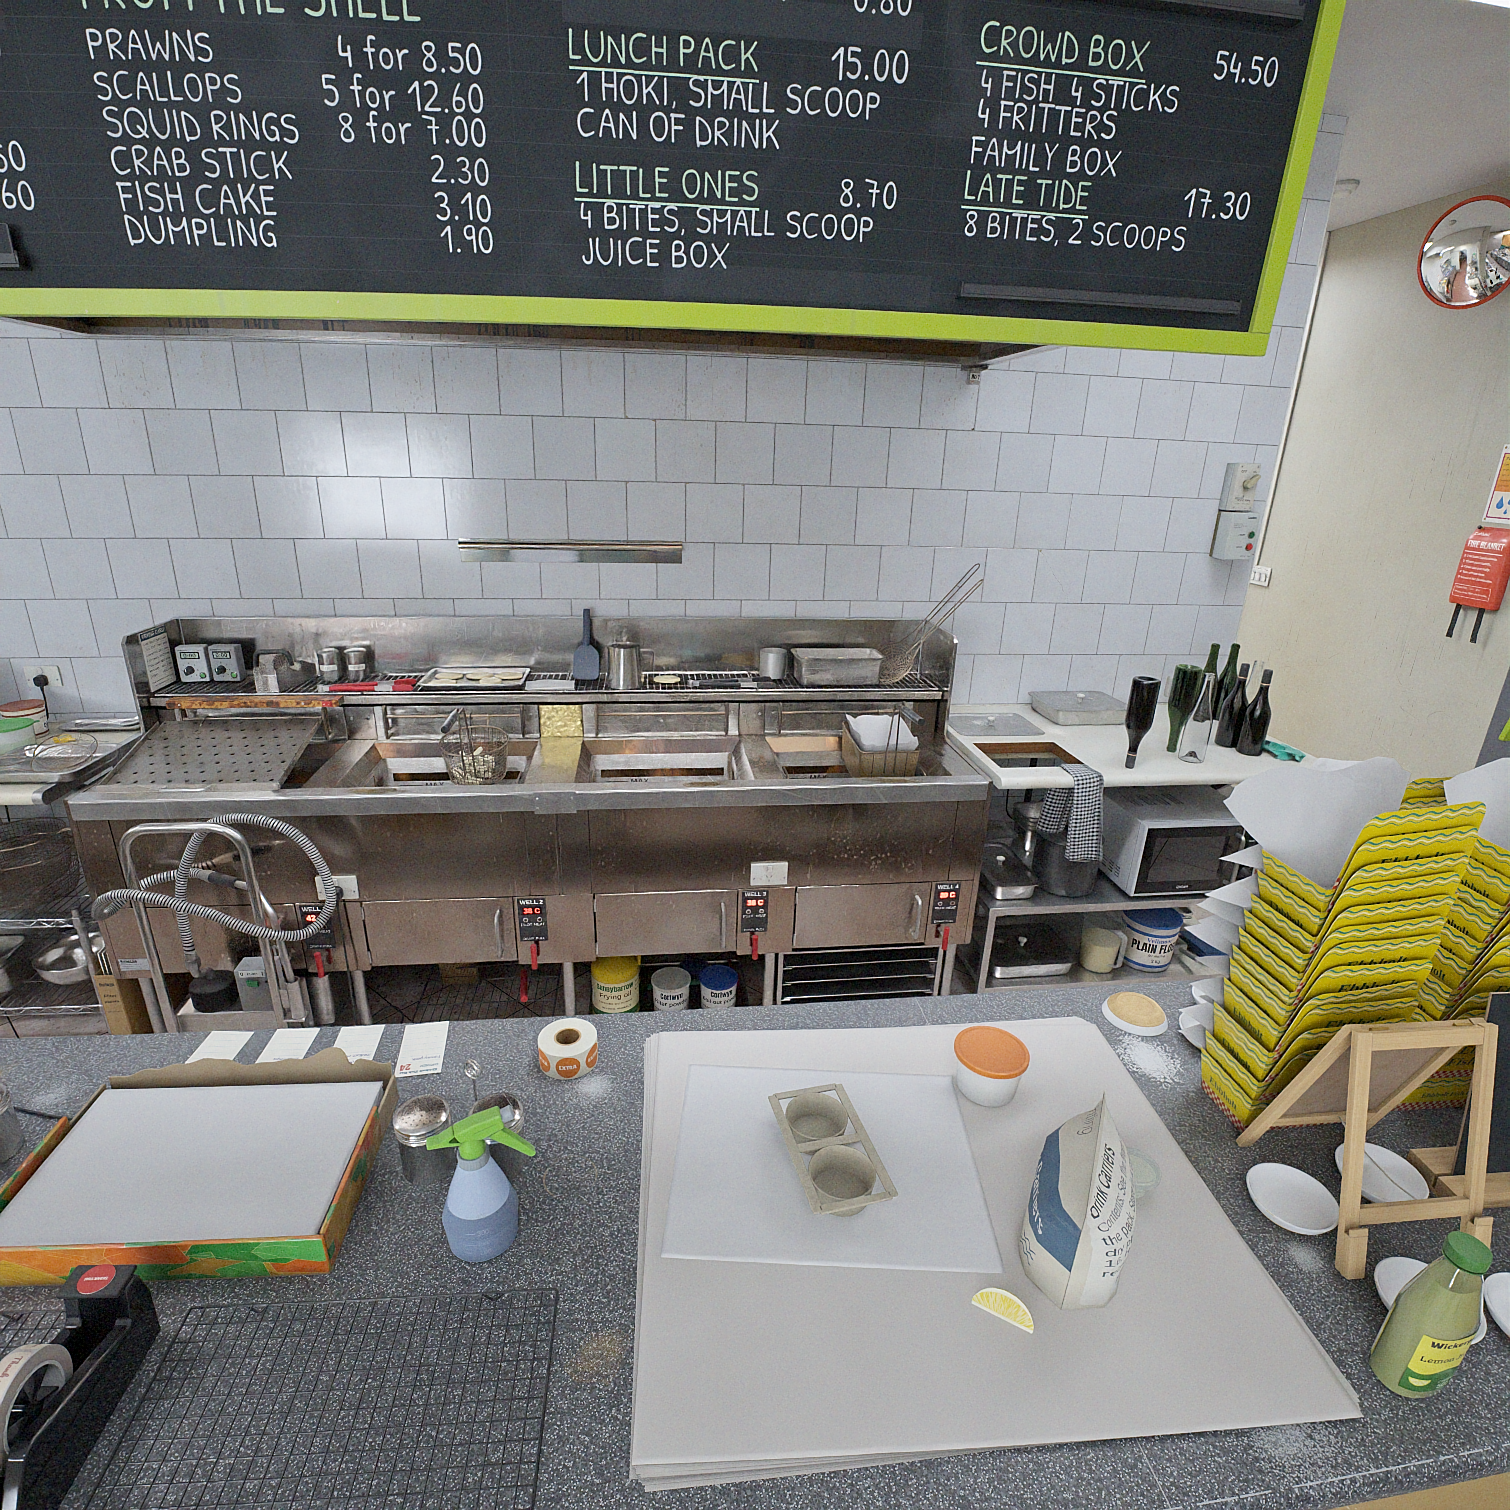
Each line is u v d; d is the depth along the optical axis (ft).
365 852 7.727
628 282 3.406
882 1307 3.117
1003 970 9.267
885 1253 3.337
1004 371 9.225
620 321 3.436
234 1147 3.574
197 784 7.392
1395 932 3.506
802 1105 4.005
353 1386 2.799
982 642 10.342
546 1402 2.779
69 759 8.098
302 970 8.382
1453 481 11.003
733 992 9.204
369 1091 3.929
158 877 7.394
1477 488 10.670
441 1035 4.550
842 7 3.094
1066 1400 2.801
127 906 7.627
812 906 8.532
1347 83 7.939
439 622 9.392
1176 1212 3.545
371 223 3.209
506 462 8.938
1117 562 10.184
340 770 8.082
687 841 8.094
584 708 9.130
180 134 3.010
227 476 8.639
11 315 3.181
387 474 8.831
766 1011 4.846
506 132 3.138
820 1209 3.376
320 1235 3.133
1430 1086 4.079
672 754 9.200
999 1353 2.956
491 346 8.504
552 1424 2.713
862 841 8.332
